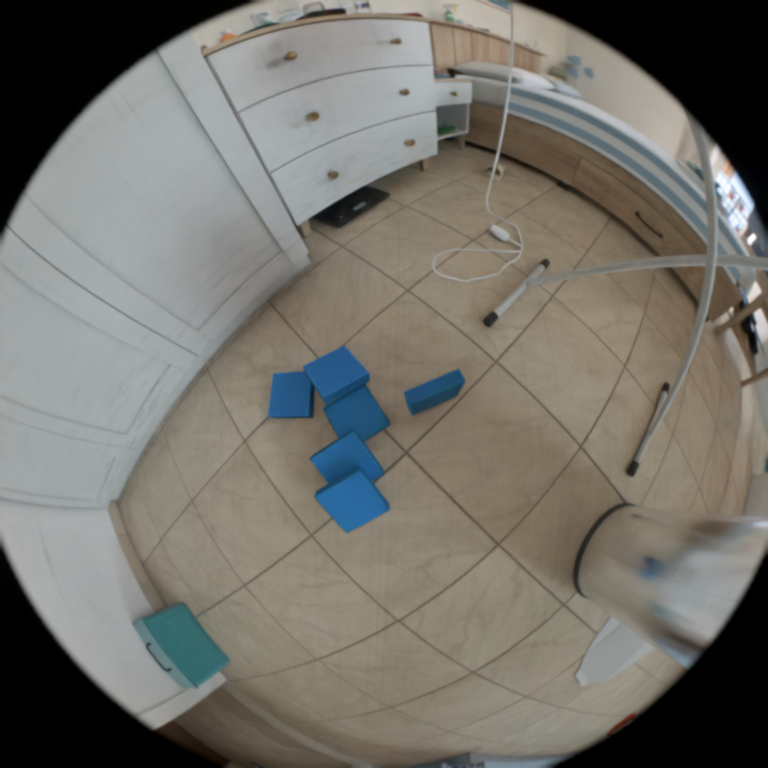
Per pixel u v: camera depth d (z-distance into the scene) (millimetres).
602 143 392
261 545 556
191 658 303
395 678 387
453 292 679
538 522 482
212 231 429
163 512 620
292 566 532
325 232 835
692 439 413
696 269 396
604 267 372
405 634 441
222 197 379
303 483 591
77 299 224
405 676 387
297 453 615
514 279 666
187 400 721
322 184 647
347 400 601
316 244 820
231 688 359
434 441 577
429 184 858
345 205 840
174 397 716
